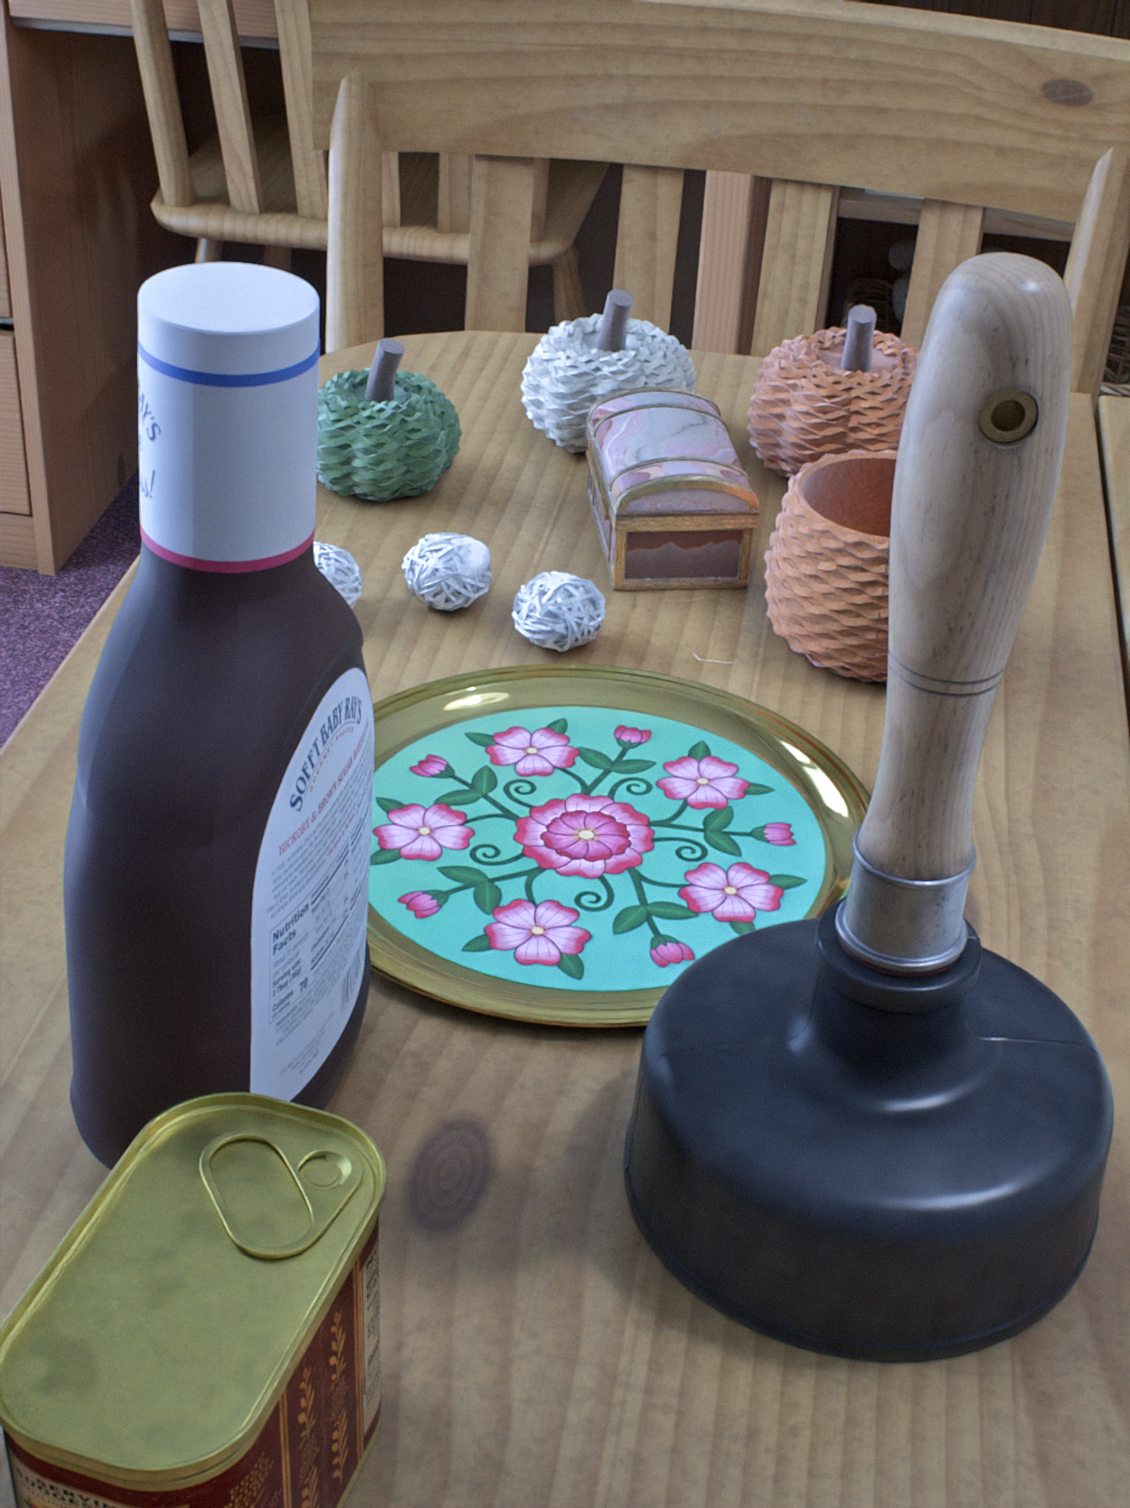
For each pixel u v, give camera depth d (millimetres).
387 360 885
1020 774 751
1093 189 1054
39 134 2131
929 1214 506
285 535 484
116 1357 415
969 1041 548
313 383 472
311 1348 430
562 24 1074
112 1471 391
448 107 1099
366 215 1109
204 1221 447
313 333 466
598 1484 491
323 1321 434
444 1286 540
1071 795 741
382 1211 561
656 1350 525
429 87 1092
